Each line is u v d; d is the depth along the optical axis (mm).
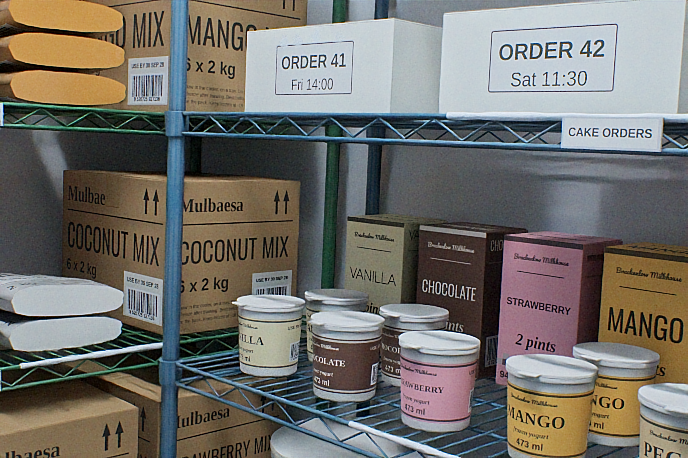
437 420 1053
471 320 1318
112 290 1438
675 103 864
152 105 1510
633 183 1320
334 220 1698
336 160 1687
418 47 1130
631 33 890
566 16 936
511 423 973
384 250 1433
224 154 1992
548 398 937
